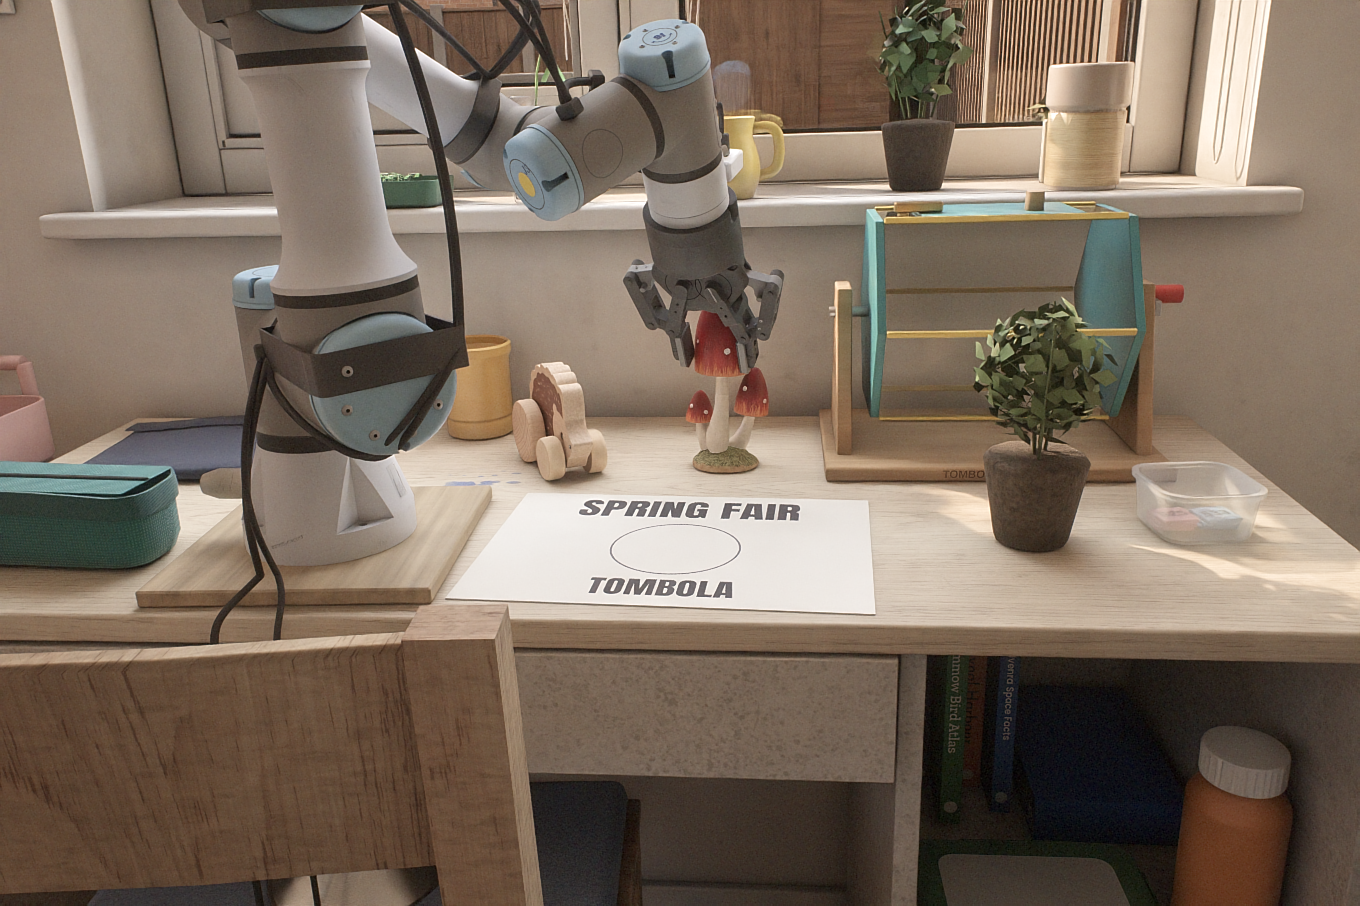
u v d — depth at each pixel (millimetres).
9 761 382
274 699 376
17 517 810
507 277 1161
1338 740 757
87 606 763
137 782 387
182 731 379
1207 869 810
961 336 900
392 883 817
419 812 402
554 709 739
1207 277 1096
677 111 749
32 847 398
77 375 1242
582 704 736
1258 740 811
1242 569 764
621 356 1177
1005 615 707
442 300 1175
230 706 376
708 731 733
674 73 742
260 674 372
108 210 1187
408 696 381
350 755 389
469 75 800
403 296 669
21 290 1215
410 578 760
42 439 1137
